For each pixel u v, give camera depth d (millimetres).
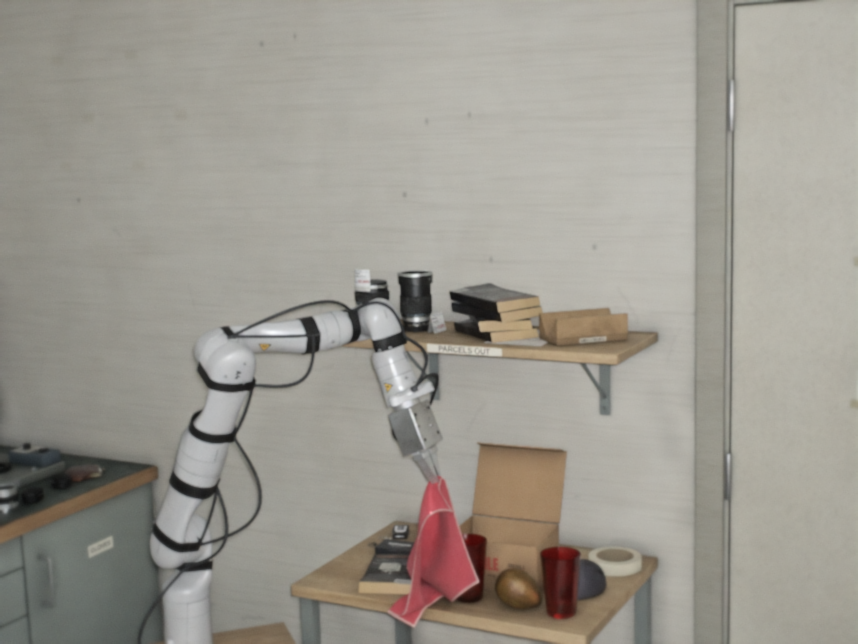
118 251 3285
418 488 2965
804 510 2539
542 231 2711
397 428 2385
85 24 3216
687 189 2547
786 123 2434
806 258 2457
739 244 2515
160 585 3404
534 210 2712
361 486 3041
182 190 3154
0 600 2888
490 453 2713
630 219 2614
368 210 2908
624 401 2685
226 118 3055
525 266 2743
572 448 2760
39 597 2999
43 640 3017
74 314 3394
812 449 2511
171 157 3153
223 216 3107
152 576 3371
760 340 2526
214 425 2262
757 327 2524
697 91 2493
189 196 3146
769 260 2492
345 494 3067
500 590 2428
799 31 2396
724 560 2634
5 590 2900
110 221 3281
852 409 2462
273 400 3124
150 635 3375
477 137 2748
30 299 3462
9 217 3450
